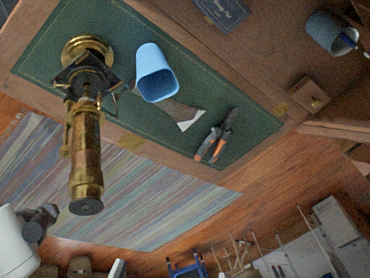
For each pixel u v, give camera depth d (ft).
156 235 9.195
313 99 2.184
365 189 10.664
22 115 5.128
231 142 2.533
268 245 11.502
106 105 2.004
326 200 10.054
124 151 6.214
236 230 10.322
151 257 10.458
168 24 1.716
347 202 10.196
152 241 9.459
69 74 1.461
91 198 0.939
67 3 1.523
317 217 10.679
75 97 1.552
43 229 1.468
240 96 2.195
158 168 6.813
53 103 1.913
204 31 1.790
